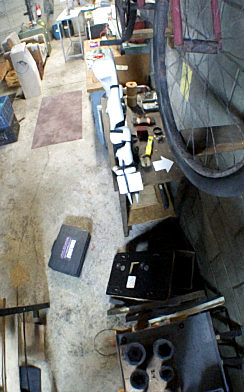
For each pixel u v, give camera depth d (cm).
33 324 147.5
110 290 165.2
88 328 153.5
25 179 238.1
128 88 157.3
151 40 168.4
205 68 93.7
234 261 97.1
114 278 169.9
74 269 169.6
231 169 34.4
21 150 265.5
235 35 64.1
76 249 179.1
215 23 36.8
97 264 182.8
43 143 269.0
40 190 228.4
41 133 280.6
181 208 171.6
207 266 133.9
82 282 174.4
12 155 261.7
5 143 272.6
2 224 206.9
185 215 168.1
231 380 100.5
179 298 139.9
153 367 35.7
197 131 62.5
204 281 143.0
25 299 165.8
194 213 147.3
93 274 178.1
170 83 147.8
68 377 131.8
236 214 91.4
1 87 376.8
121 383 129.5
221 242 110.1
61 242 182.9
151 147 141.6
